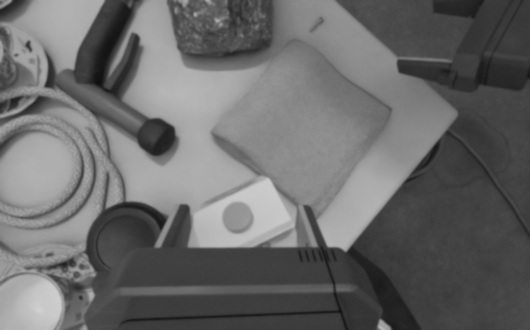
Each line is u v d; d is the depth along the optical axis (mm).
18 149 416
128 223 310
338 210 446
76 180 410
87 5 443
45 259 378
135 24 446
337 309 112
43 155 418
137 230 310
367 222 450
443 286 1206
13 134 413
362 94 452
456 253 1224
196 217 206
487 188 1262
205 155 437
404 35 1295
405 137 466
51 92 403
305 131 434
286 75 413
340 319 109
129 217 310
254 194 208
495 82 321
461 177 1256
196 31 394
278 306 112
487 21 311
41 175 415
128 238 309
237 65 454
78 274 402
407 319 1011
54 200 404
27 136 419
